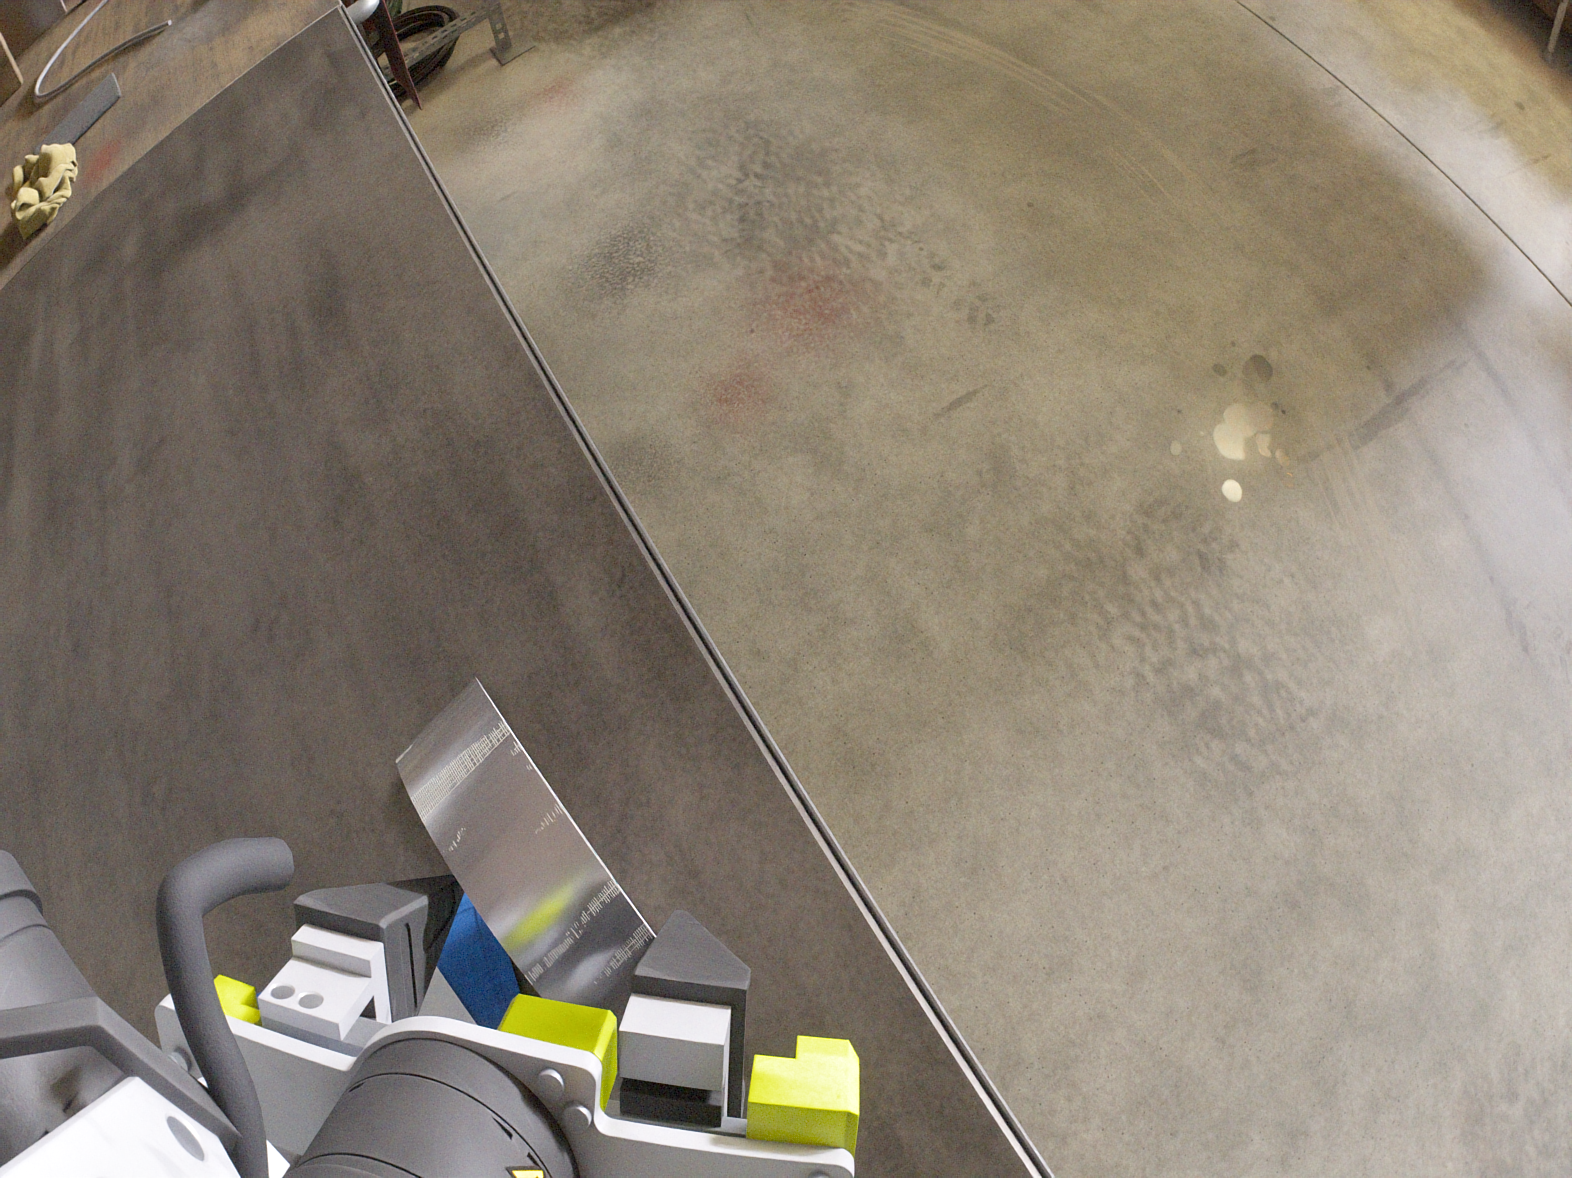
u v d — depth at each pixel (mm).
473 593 416
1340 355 1561
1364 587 1363
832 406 1621
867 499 1535
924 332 1670
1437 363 1533
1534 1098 971
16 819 391
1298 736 1279
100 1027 85
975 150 1870
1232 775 1270
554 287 1827
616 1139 182
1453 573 1349
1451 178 1750
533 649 401
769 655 1438
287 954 351
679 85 2074
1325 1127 1035
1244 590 1390
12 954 102
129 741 404
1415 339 1561
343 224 548
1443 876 1148
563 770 376
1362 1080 1051
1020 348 1633
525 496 435
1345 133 1828
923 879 1269
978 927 1231
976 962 1211
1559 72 1937
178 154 638
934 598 1447
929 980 1209
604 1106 188
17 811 393
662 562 414
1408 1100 1023
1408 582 1355
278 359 502
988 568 1458
